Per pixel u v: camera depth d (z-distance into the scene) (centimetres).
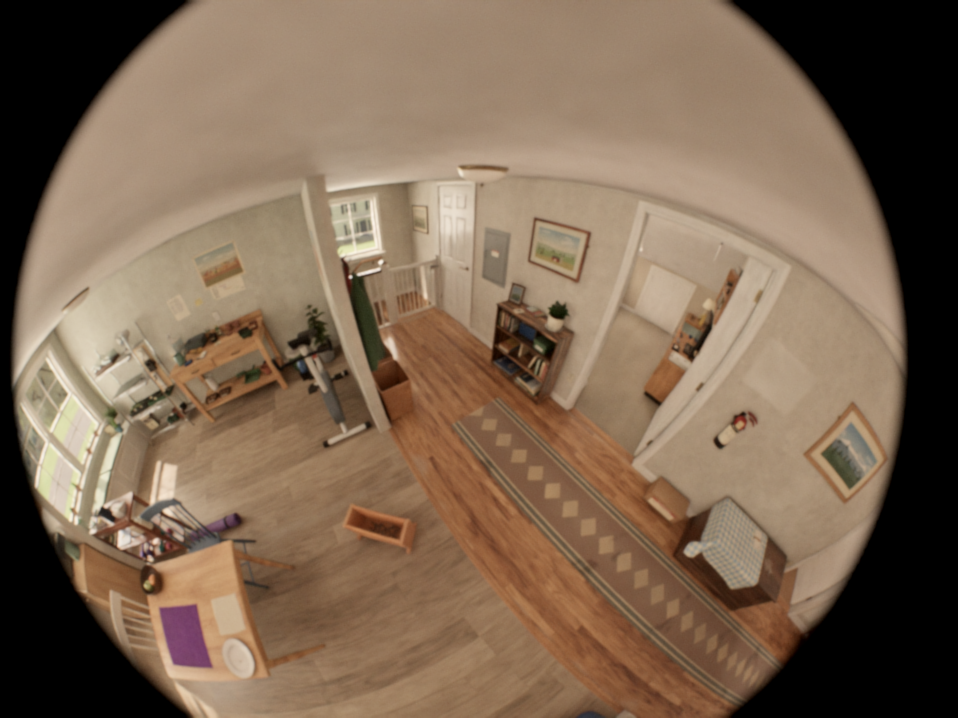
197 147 12.8
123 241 26.5
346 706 42.2
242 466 171.9
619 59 7.1
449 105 23.1
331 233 105.8
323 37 5.8
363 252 376.0
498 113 25.8
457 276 329.8
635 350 328.5
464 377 281.4
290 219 202.5
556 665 70.9
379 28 6.3
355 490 173.1
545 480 182.8
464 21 6.3
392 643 86.4
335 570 121.2
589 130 26.2
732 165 14.4
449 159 82.5
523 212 193.7
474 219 250.2
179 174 16.6
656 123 15.3
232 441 191.0
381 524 147.1
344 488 173.4
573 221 158.5
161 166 10.8
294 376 275.8
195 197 35.5
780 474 63.1
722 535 80.3
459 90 18.2
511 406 247.7
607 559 125.0
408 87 16.7
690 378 157.3
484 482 184.0
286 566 108.0
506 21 6.1
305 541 133.6
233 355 193.9
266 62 6.0
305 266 243.0
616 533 139.5
